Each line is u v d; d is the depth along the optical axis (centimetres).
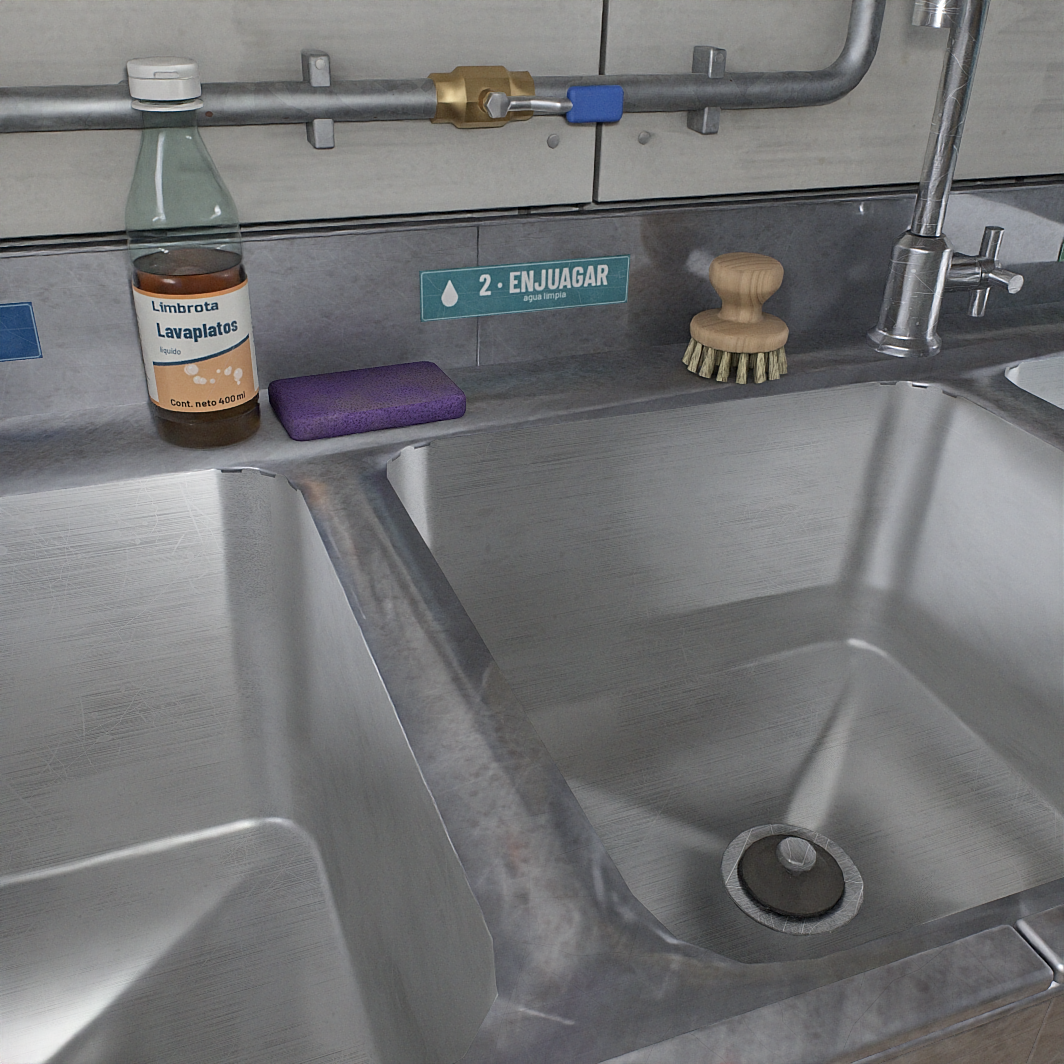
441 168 67.3
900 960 31.7
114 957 62.4
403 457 63.1
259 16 59.7
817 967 32.2
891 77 75.5
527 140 68.4
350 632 49.1
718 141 73.1
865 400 74.7
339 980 61.5
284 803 71.0
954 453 73.7
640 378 73.3
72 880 67.2
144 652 63.5
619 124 70.1
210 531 61.6
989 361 78.1
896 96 76.4
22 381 64.3
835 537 79.5
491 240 70.6
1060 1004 32.2
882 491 78.3
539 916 33.6
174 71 52.9
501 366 74.5
